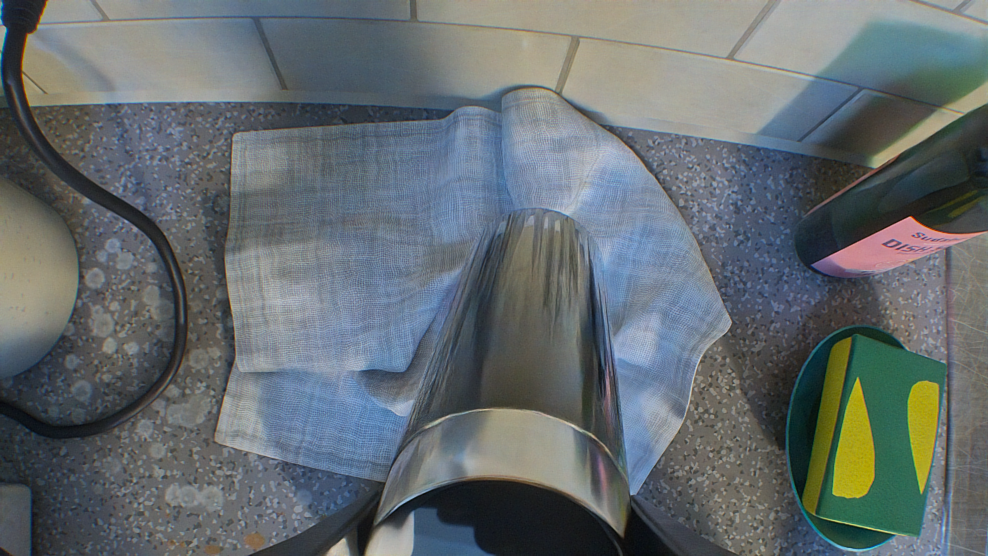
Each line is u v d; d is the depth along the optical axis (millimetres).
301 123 393
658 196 406
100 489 372
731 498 418
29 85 354
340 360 375
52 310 348
